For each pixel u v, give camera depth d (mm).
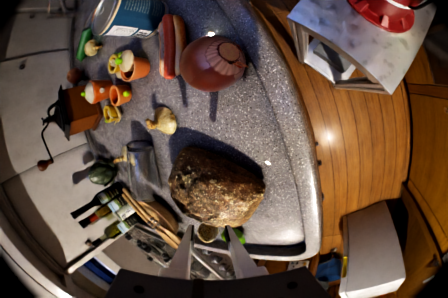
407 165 692
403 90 577
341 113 891
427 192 372
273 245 317
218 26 195
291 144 189
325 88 885
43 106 376
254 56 168
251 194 219
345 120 892
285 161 232
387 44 170
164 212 400
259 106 220
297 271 66
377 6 115
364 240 679
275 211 275
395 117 679
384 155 800
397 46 156
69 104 339
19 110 257
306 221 218
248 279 64
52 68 395
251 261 94
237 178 231
